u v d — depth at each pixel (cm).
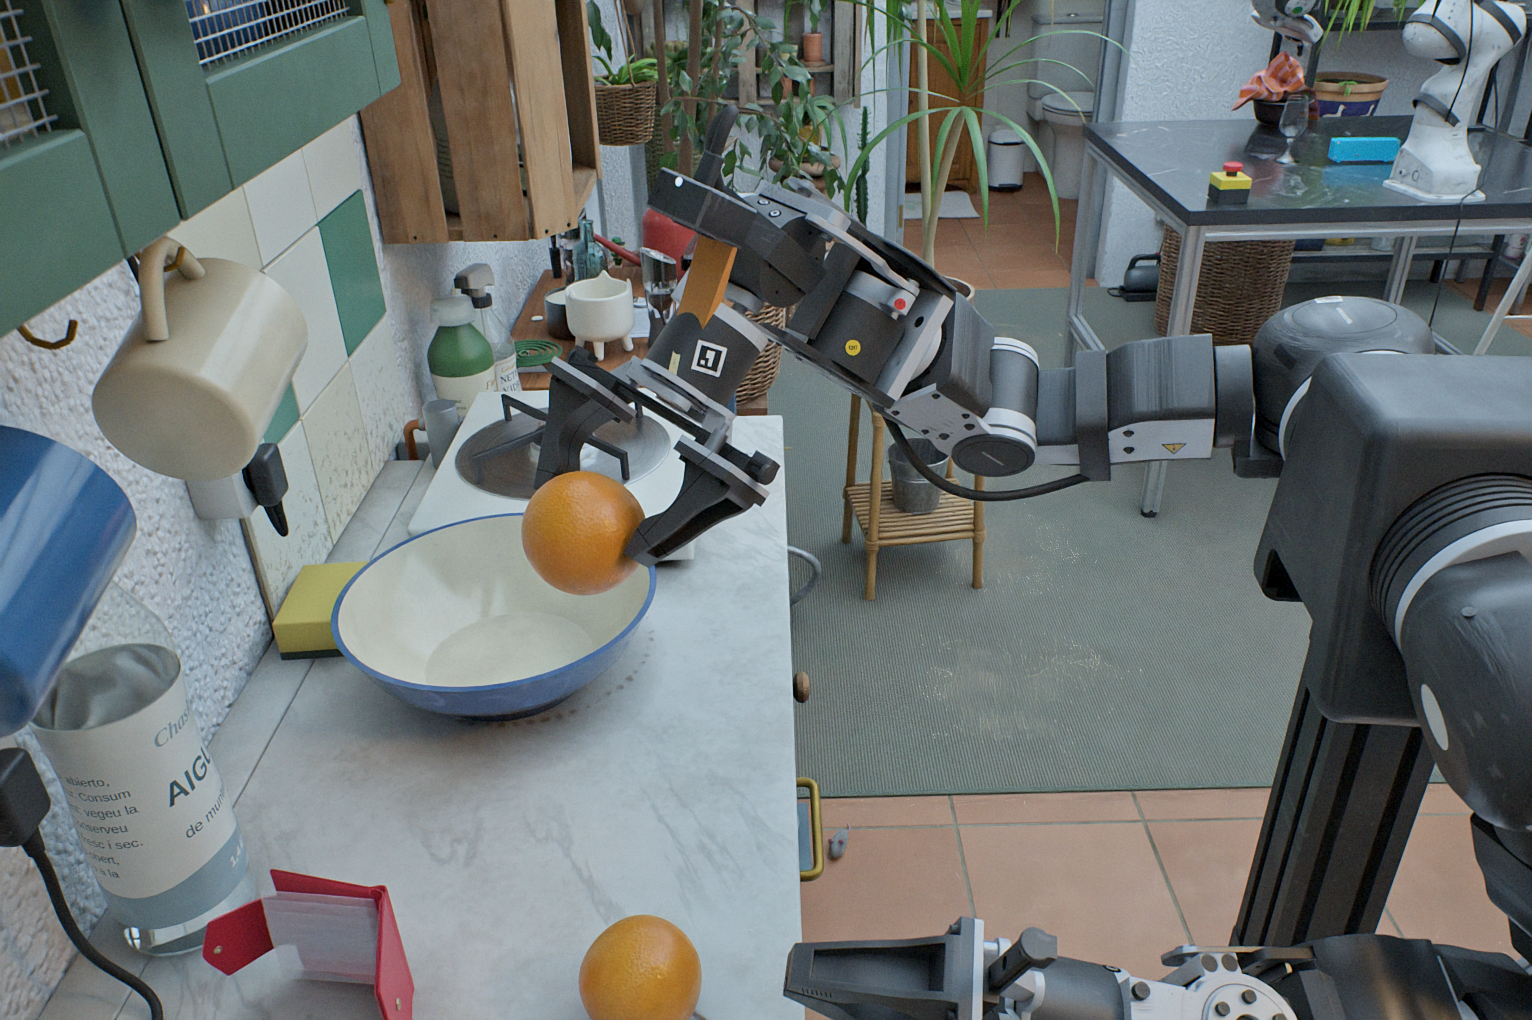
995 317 417.6
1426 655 48.0
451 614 105.2
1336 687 58.7
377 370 134.3
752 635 105.4
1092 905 185.1
